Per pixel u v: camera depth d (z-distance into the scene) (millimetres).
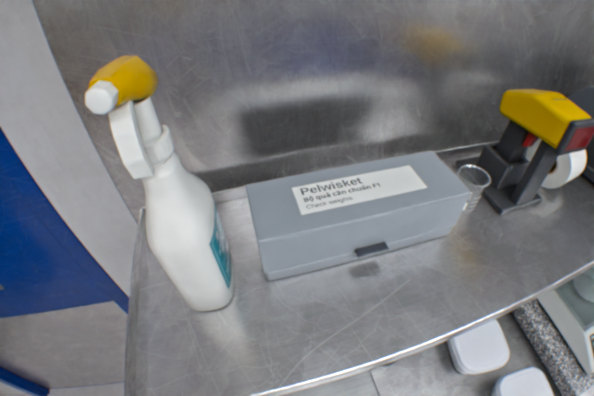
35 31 318
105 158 379
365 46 368
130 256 678
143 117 194
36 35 322
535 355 662
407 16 349
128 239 639
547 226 393
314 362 285
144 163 186
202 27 304
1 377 1030
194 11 290
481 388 625
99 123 344
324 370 278
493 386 624
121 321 967
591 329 554
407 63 399
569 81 495
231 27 313
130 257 681
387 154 513
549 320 668
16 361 1031
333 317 319
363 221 317
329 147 471
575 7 374
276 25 324
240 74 355
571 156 391
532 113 334
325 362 284
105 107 143
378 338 299
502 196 425
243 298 338
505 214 414
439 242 384
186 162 422
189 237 244
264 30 325
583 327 557
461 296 327
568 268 338
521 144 387
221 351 294
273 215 319
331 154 482
